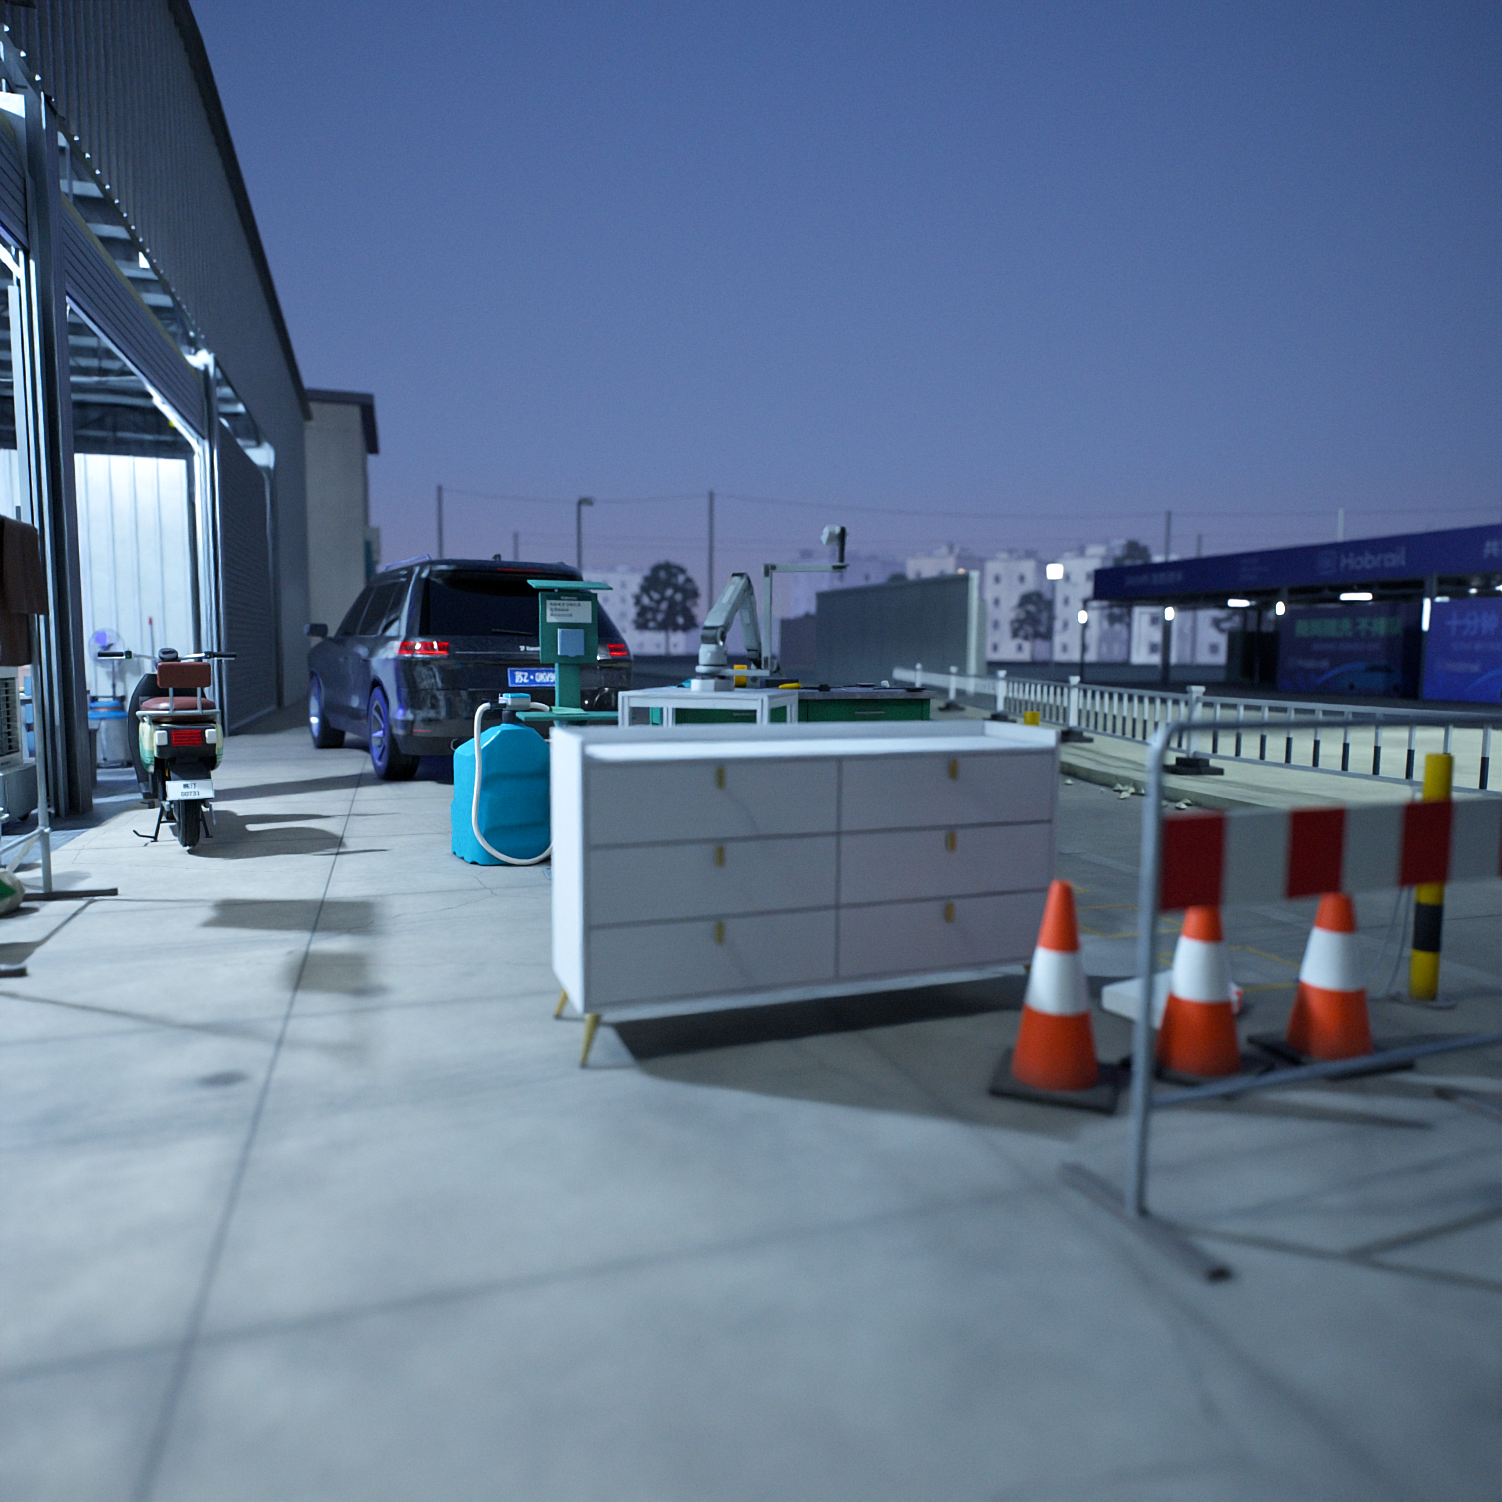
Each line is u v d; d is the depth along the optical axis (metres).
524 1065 2.687
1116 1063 2.681
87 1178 2.099
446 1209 1.996
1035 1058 2.536
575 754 2.642
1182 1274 1.810
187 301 10.114
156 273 9.154
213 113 11.399
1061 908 2.535
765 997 3.230
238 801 7.153
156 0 8.992
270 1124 2.343
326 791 7.684
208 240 11.416
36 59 5.881
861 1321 1.675
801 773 2.810
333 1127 2.331
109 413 21.470
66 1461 1.373
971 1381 1.540
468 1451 1.397
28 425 6.221
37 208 6.279
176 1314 1.676
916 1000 3.216
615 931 2.669
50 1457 1.379
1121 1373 1.560
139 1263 1.813
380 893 4.537
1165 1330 1.660
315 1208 1.995
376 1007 3.107
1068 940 2.529
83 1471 1.357
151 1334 1.627
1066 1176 2.135
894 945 2.959
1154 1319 1.687
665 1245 1.883
